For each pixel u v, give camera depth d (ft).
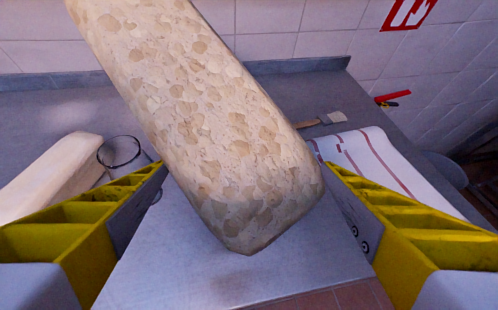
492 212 4.625
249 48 2.201
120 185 0.328
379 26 2.287
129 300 1.081
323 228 1.353
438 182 1.611
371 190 0.297
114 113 1.934
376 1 2.078
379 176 1.599
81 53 1.938
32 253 0.232
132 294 1.096
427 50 2.669
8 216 1.063
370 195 0.297
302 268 1.204
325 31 2.217
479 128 4.577
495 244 0.213
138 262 1.188
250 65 2.304
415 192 1.526
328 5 2.017
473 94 3.580
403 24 2.314
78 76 2.046
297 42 2.250
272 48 2.249
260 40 2.157
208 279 1.151
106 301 1.076
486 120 4.356
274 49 2.263
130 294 1.096
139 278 1.141
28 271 0.169
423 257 0.183
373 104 2.178
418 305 0.186
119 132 1.791
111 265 0.242
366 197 0.299
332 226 1.363
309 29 2.163
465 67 3.044
